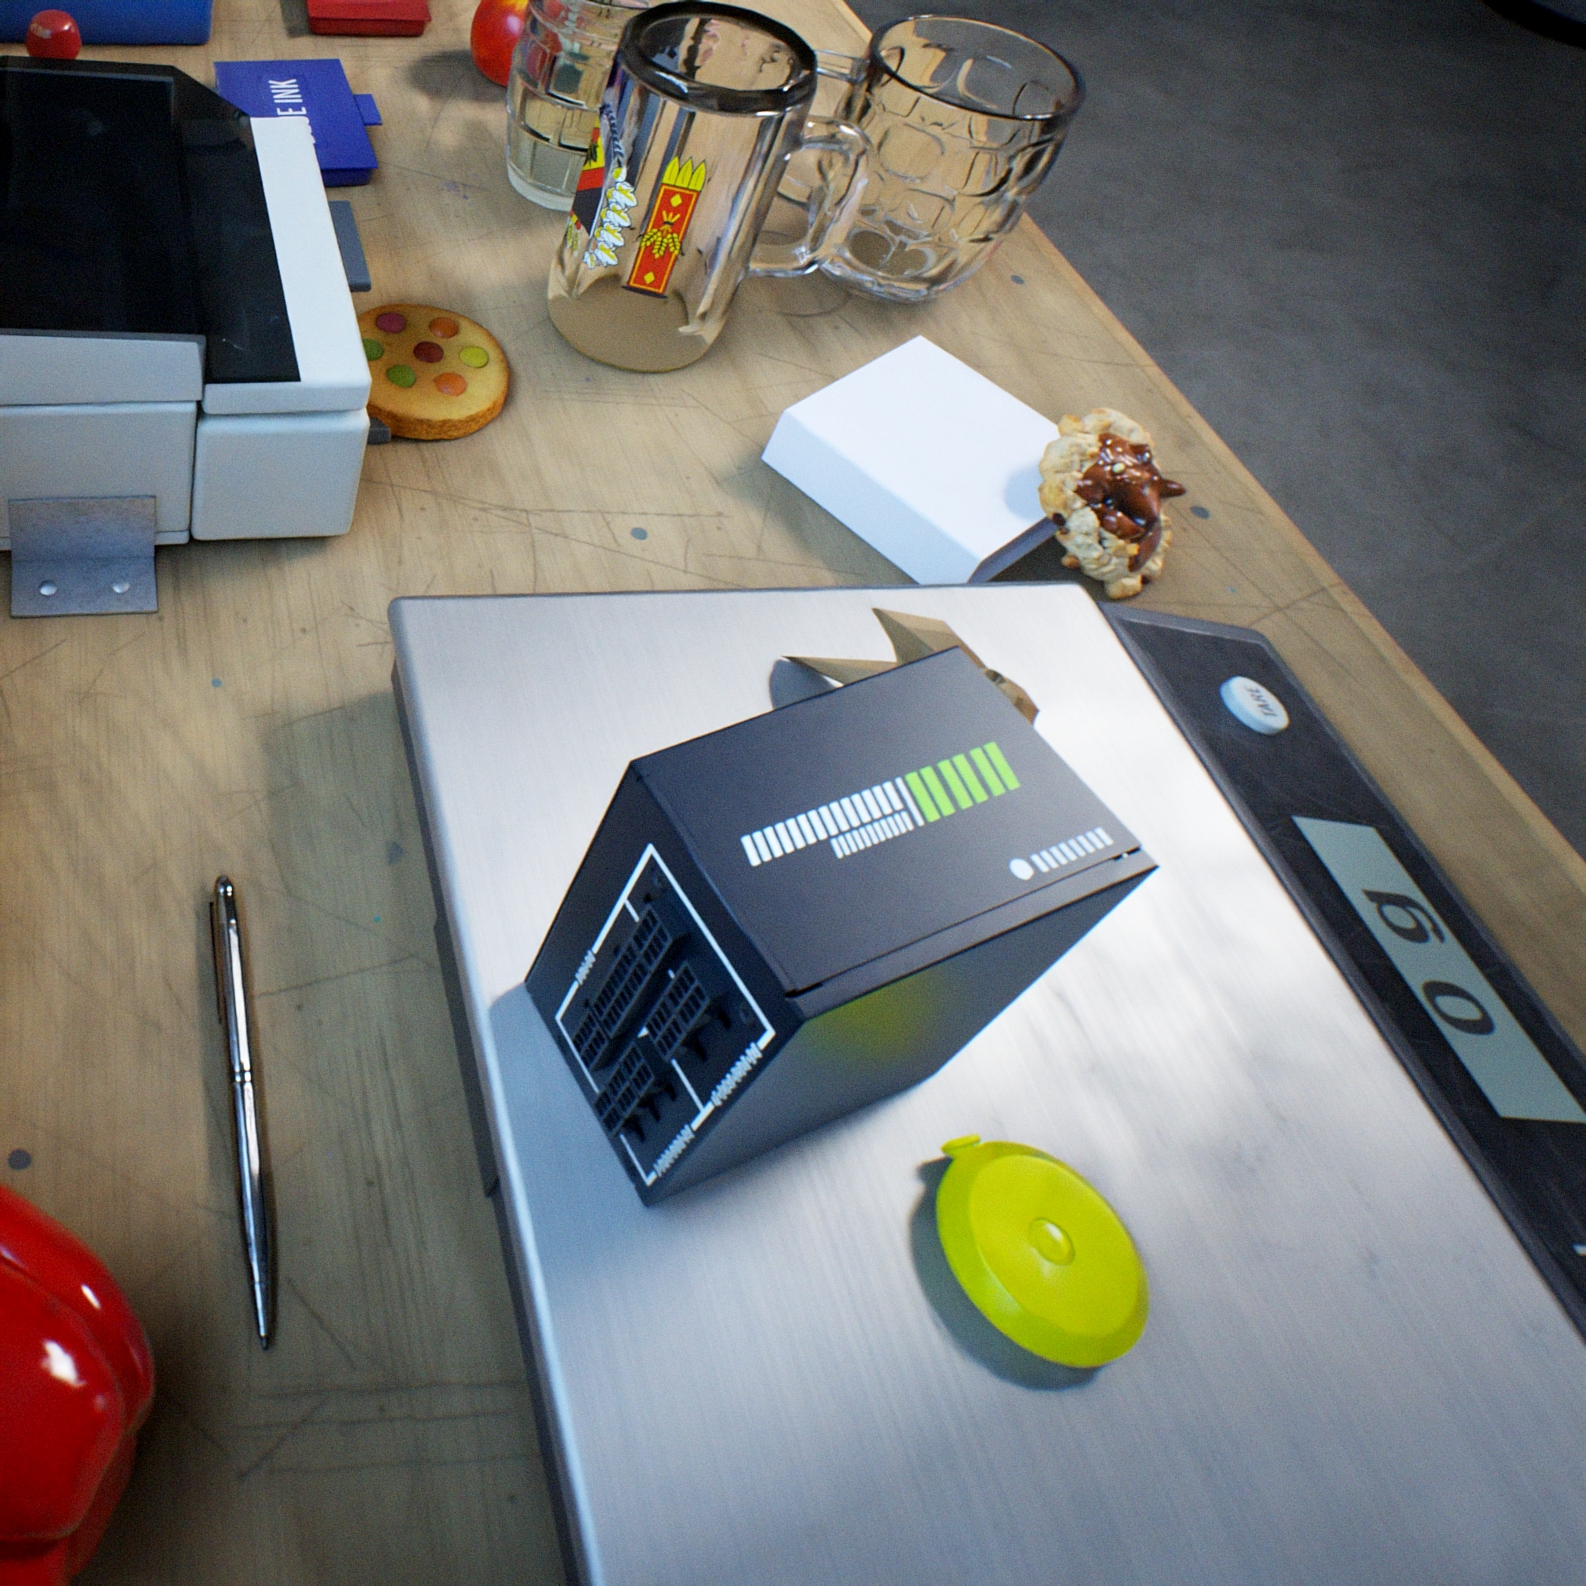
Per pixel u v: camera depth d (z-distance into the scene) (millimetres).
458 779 459
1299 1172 379
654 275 643
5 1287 323
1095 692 493
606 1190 370
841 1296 354
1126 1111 389
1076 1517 323
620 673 492
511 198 791
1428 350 2113
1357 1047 405
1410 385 2051
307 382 529
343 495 571
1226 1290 358
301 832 498
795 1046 296
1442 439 1968
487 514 613
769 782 322
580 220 663
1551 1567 319
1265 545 617
